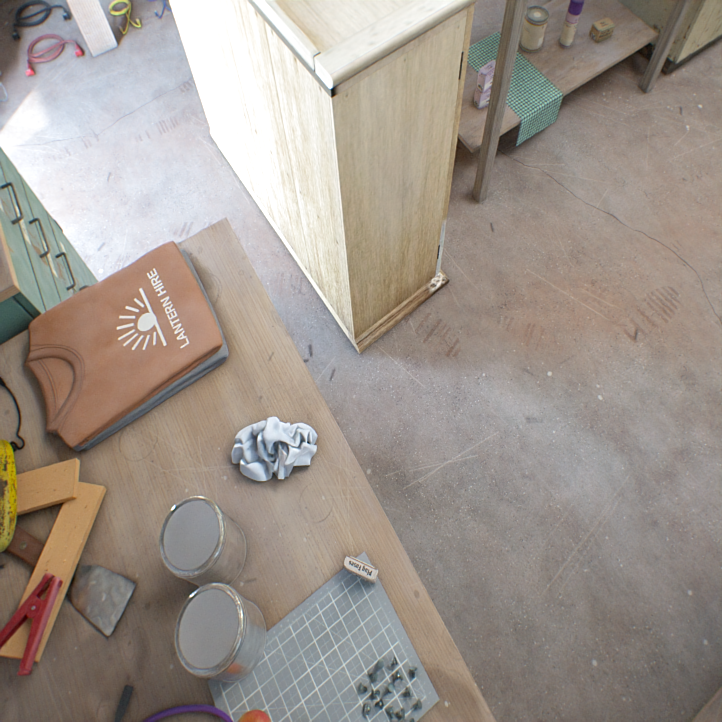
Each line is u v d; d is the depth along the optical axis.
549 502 1.691
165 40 2.744
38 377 0.990
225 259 1.127
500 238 2.148
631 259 2.092
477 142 2.102
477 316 1.992
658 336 1.941
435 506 1.692
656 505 1.680
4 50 2.734
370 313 1.851
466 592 1.581
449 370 1.897
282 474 0.896
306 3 1.223
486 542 1.642
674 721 1.433
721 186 2.245
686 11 2.212
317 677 0.787
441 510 1.686
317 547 0.870
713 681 1.471
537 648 1.514
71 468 0.904
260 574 0.854
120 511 0.902
